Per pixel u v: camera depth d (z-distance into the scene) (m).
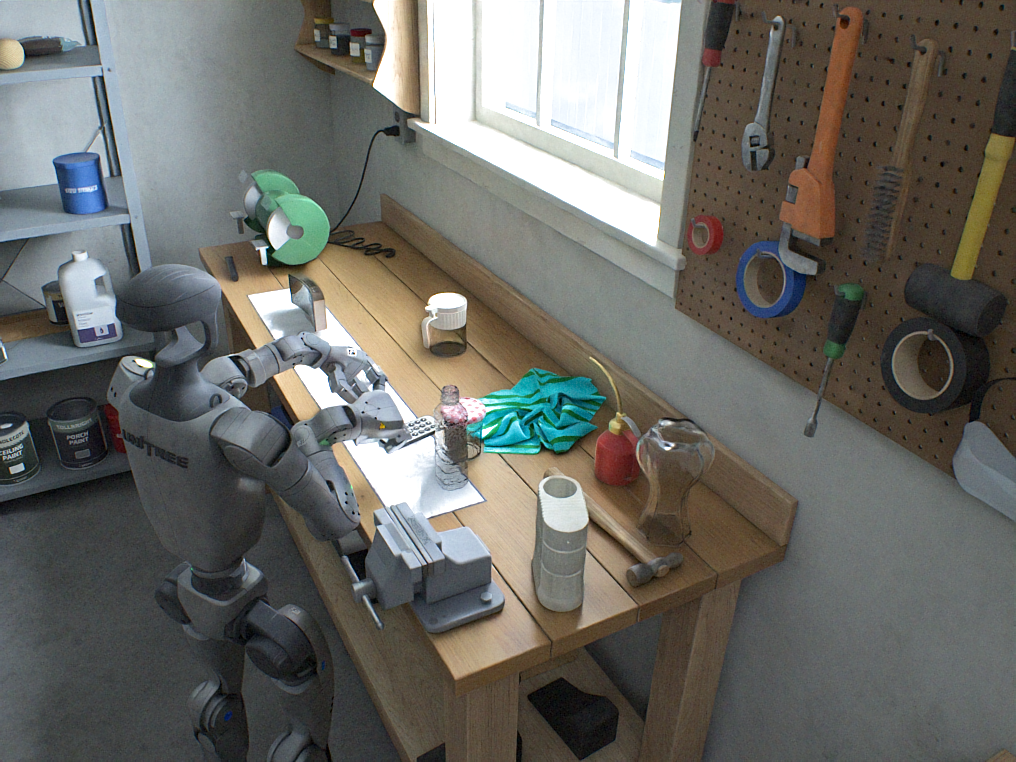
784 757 1.520
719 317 1.385
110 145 2.743
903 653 1.214
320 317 1.970
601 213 1.624
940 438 1.057
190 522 1.258
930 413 1.064
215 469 1.195
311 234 2.298
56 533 2.649
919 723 1.213
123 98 2.714
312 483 1.224
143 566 2.529
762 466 1.408
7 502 2.779
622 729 1.825
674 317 1.534
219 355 3.282
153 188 2.887
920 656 1.186
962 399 0.959
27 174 2.674
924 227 1.008
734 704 1.627
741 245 1.301
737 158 1.266
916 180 1.003
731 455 1.438
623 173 1.774
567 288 1.850
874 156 1.049
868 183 1.067
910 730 1.231
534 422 1.669
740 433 1.440
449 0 2.140
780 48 1.098
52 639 2.259
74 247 2.845
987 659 1.084
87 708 2.064
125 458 2.818
